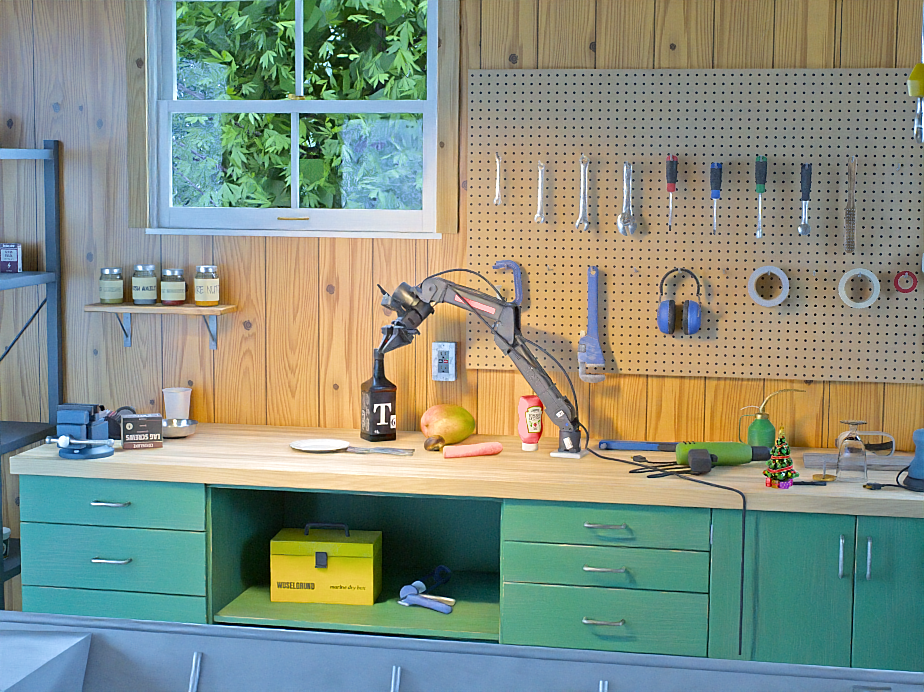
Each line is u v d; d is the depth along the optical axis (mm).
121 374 5120
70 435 4385
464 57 4801
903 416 4660
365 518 5002
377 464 4400
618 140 4712
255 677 2724
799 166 4619
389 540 4994
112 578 4456
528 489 4179
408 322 4593
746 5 4627
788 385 4715
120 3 4993
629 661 2638
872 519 4035
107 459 4440
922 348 4605
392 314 4926
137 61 4986
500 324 4537
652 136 4691
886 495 4038
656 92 4676
